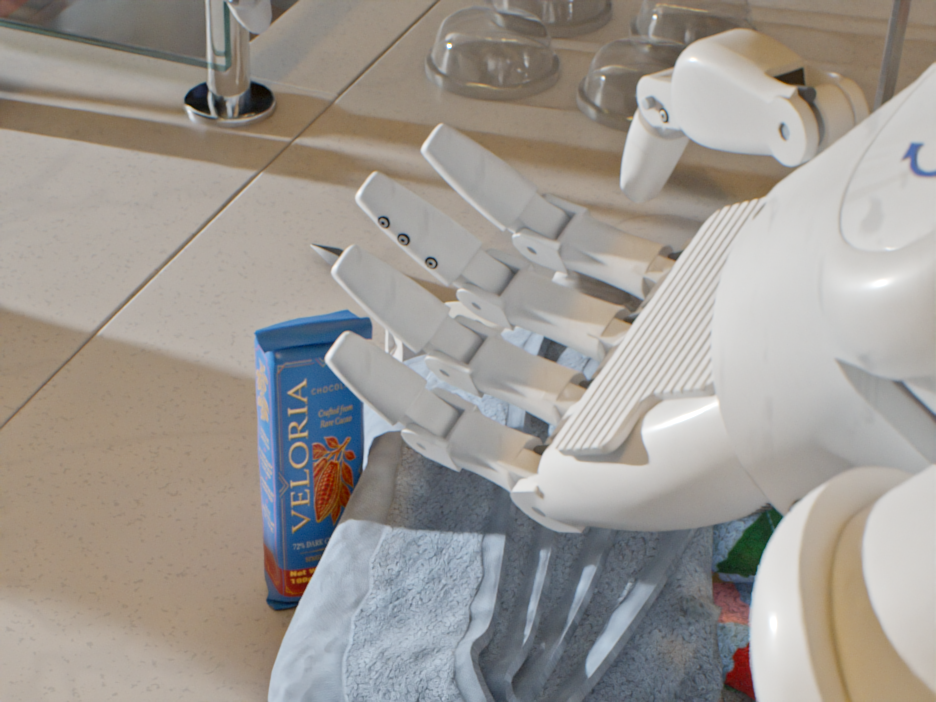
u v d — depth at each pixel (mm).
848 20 1102
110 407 813
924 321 284
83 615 719
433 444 487
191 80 1030
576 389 479
